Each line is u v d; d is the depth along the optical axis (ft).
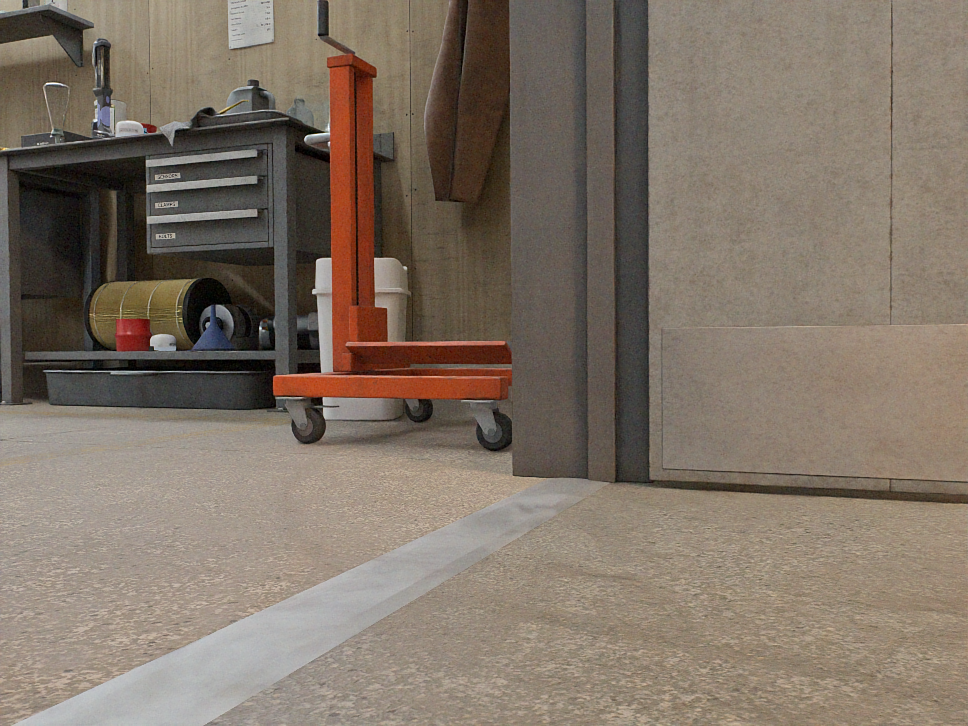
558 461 4.651
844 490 4.225
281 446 6.211
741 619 2.275
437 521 3.555
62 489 4.413
